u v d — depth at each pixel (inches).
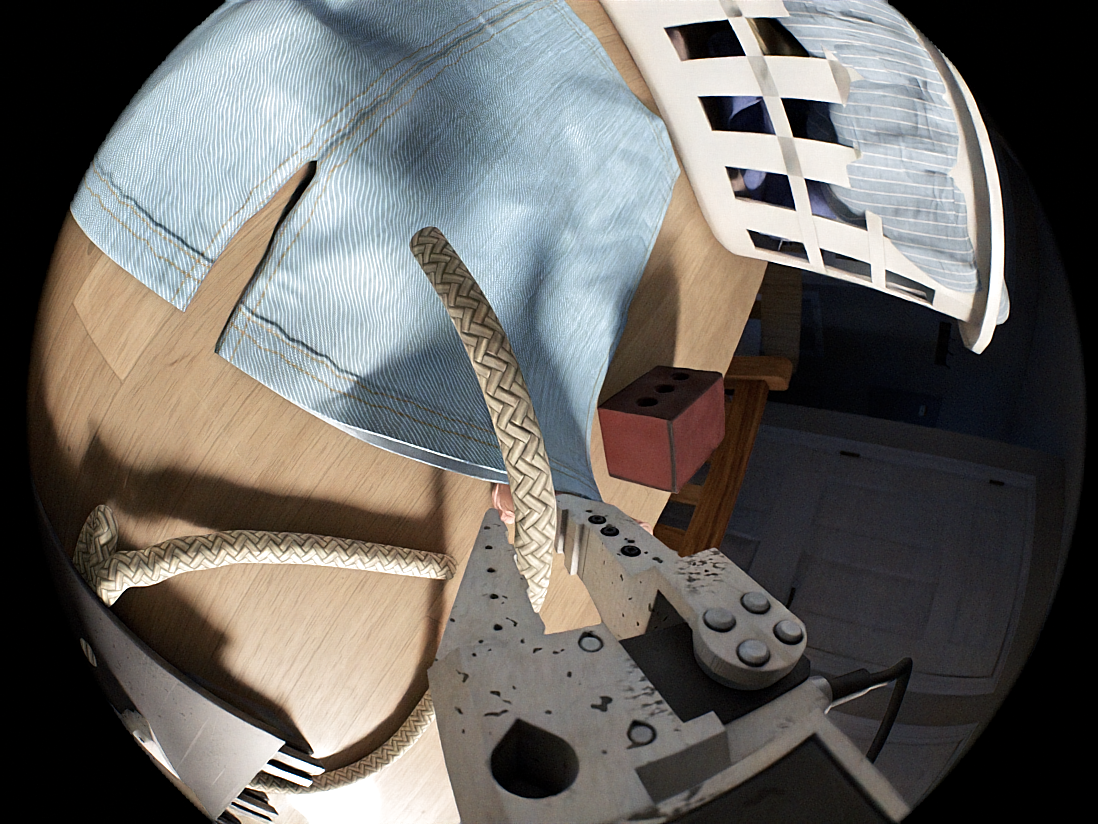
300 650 5.61
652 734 2.00
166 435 3.94
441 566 7.14
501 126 6.61
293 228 4.71
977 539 38.33
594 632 2.81
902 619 39.96
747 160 10.16
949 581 38.21
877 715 33.16
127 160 2.20
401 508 6.93
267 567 5.20
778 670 2.27
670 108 10.22
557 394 8.87
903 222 7.87
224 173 3.73
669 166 11.24
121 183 2.34
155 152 2.62
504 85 6.52
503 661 2.49
